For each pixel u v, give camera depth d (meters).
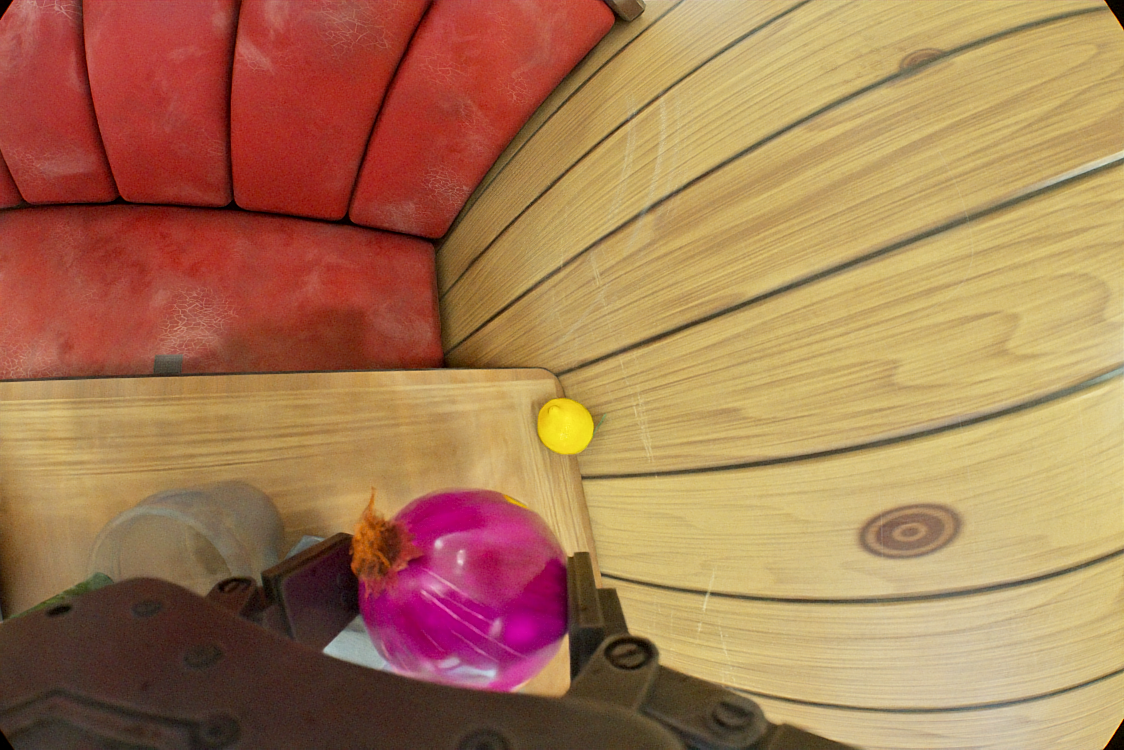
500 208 0.512
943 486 0.121
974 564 0.090
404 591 0.064
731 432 0.251
